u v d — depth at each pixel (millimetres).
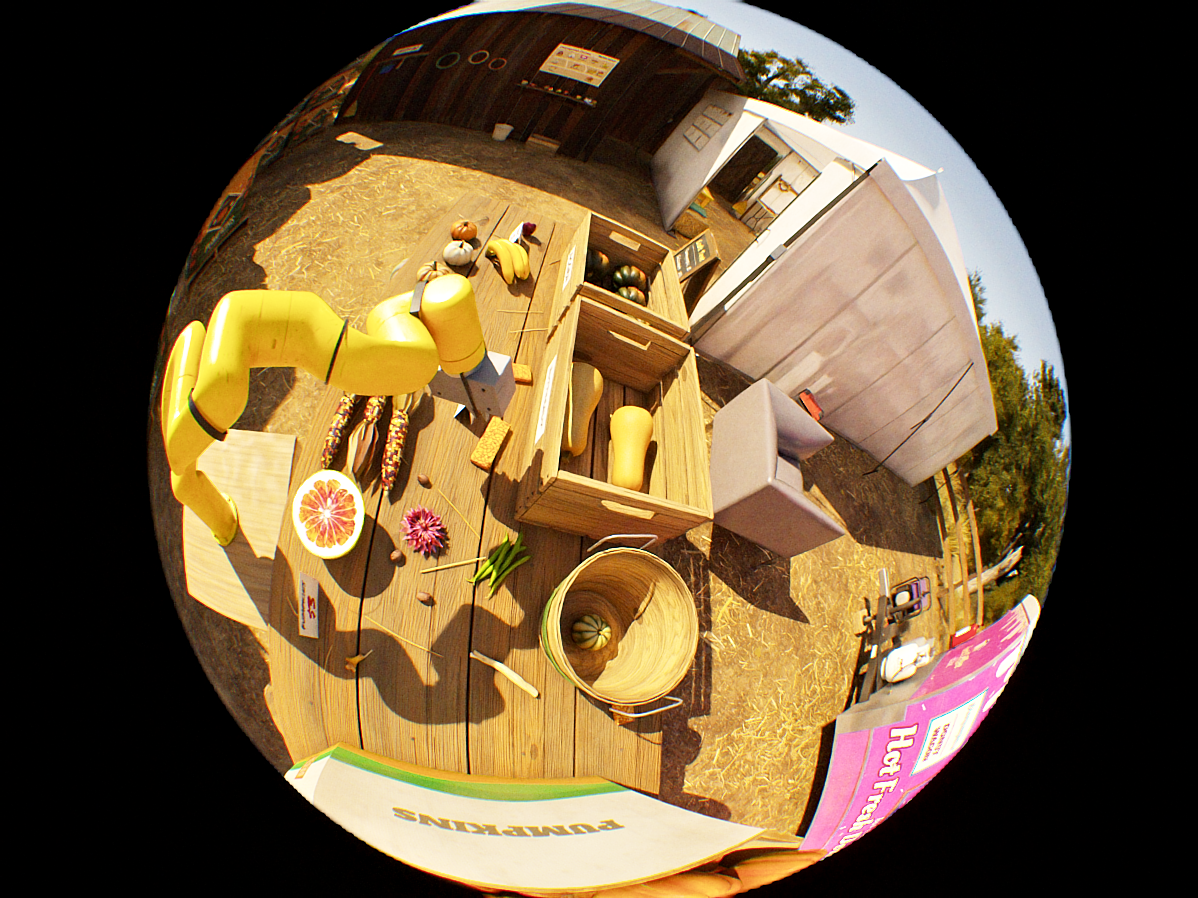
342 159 2170
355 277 1771
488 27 1620
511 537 723
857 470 3848
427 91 2688
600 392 878
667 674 567
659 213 4444
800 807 1387
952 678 1011
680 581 633
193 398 136
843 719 1603
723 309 2735
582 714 606
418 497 662
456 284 417
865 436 3920
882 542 3522
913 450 4153
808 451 2107
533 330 1004
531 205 3035
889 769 893
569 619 692
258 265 1338
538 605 683
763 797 1396
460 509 696
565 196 3446
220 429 191
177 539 504
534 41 2202
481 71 2612
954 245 2779
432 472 699
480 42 1971
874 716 1385
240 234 1206
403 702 460
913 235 1633
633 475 837
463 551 661
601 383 879
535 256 1172
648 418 889
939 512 4922
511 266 992
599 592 740
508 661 600
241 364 193
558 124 3725
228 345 171
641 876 127
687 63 4215
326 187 1915
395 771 319
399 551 586
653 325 952
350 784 180
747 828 216
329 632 449
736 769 1480
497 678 573
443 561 633
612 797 403
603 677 631
